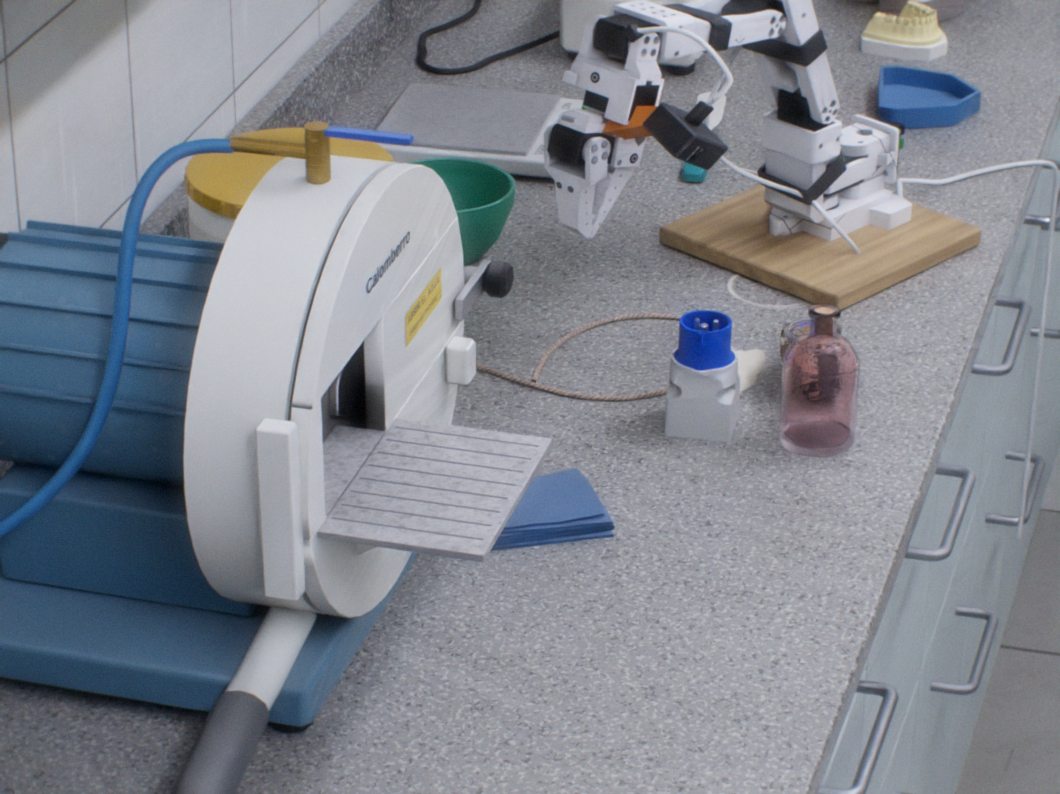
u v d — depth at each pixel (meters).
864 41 2.756
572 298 2.319
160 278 1.775
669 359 2.232
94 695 1.843
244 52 2.439
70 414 1.782
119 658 1.803
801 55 2.244
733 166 2.305
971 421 2.573
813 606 1.937
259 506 1.681
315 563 1.716
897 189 2.442
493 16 2.836
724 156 2.554
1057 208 2.686
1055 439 3.590
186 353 1.756
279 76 2.530
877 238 2.379
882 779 2.353
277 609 1.804
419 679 1.862
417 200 1.797
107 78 2.173
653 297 2.321
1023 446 3.147
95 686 1.814
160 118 2.286
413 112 2.571
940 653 2.636
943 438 2.158
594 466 2.093
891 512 2.040
